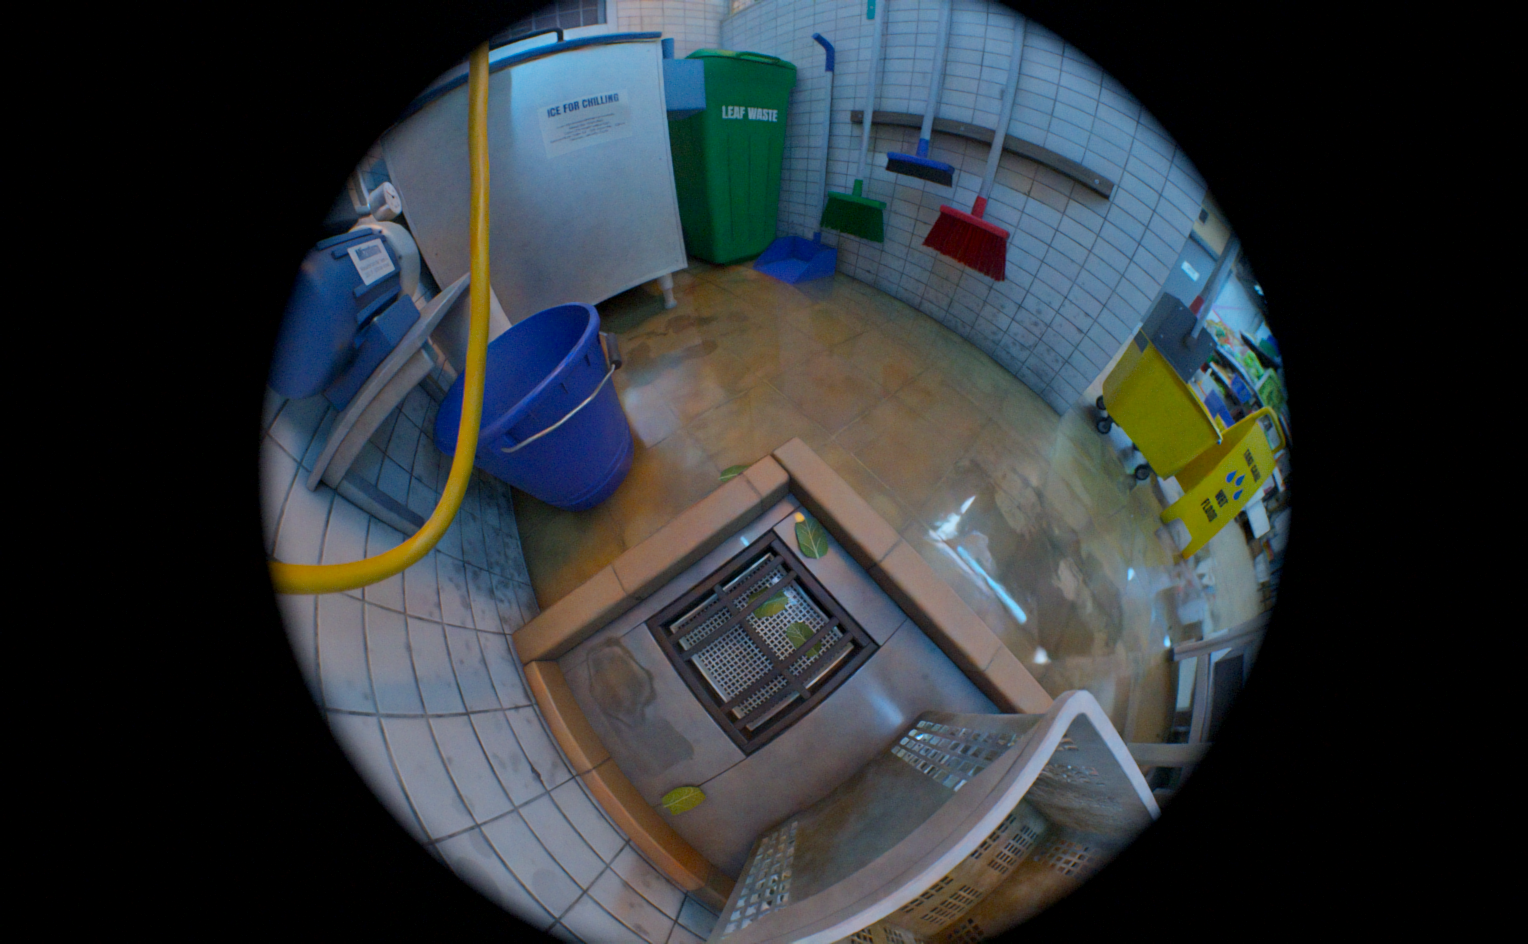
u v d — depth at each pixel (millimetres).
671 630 335
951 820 62
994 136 240
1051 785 86
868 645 291
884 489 457
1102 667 237
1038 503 439
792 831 142
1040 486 460
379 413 80
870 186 617
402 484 153
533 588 347
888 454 495
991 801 57
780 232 1036
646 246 560
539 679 207
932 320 787
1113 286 275
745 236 888
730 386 581
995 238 426
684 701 252
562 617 253
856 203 642
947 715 194
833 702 255
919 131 371
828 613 353
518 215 291
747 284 870
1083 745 63
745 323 719
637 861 87
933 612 268
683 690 259
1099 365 412
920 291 767
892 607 314
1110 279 273
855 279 926
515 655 217
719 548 354
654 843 115
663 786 186
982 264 496
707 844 141
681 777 196
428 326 95
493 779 67
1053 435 542
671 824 154
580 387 281
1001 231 400
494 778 69
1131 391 395
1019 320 558
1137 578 314
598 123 236
